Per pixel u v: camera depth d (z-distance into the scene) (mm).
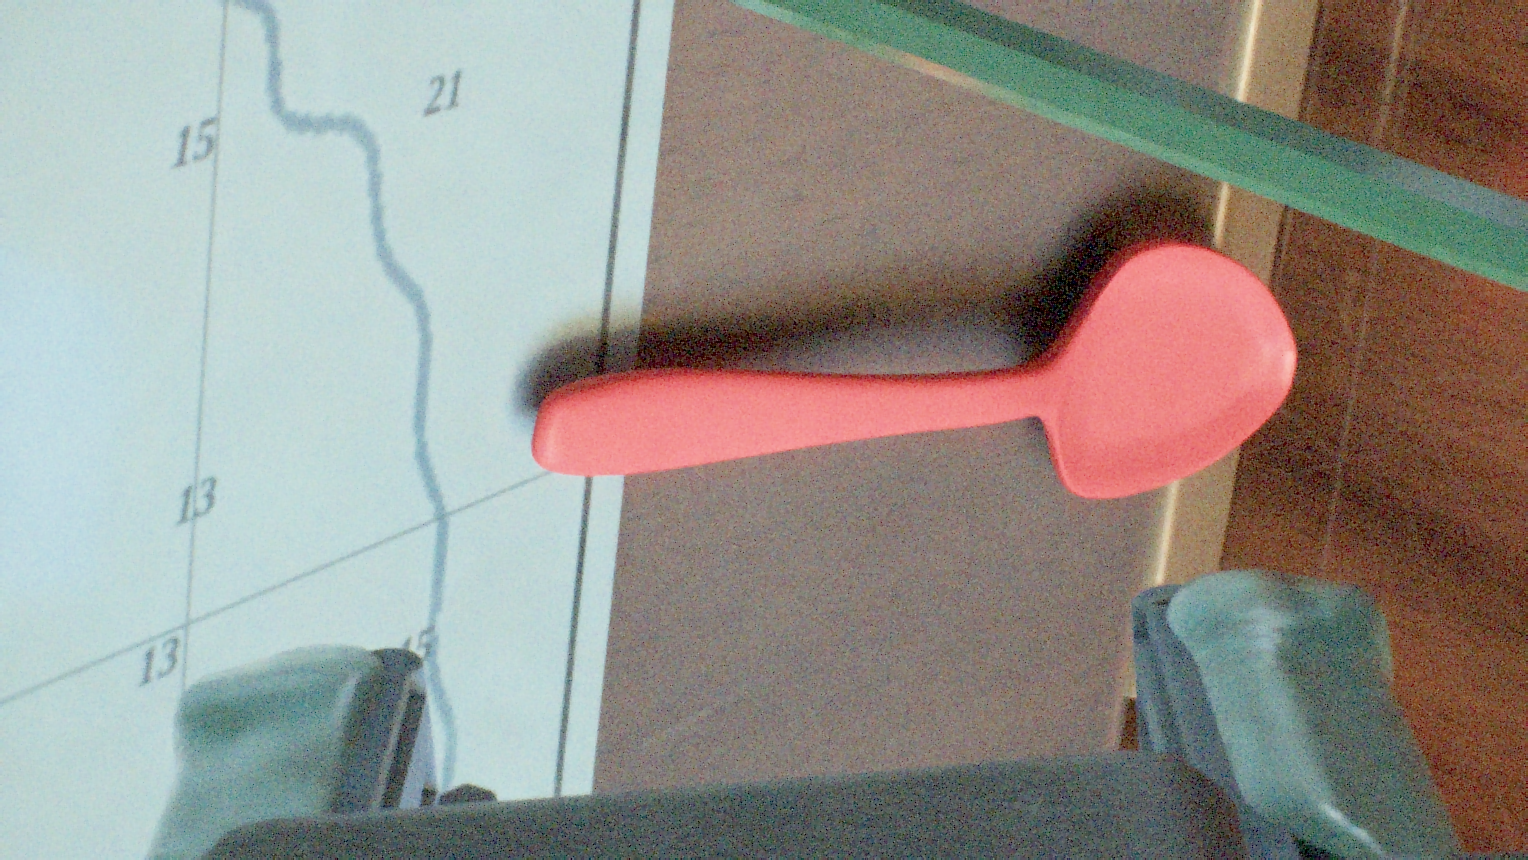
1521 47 605
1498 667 631
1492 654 631
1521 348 616
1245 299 602
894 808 130
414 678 243
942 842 127
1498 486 624
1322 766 217
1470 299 619
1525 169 609
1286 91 622
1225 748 222
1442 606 635
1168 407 601
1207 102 422
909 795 131
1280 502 647
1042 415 572
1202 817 128
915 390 542
